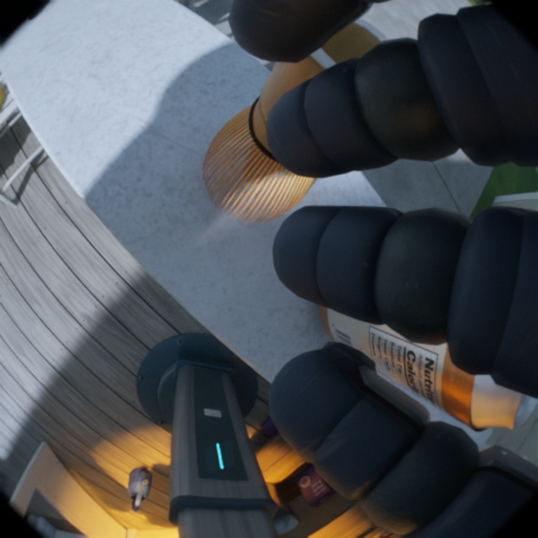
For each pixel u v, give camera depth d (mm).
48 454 780
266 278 146
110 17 99
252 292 144
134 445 984
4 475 673
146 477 846
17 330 801
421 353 71
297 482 941
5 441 729
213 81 128
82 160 112
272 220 144
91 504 839
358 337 108
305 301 153
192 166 130
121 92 114
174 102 123
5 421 747
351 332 113
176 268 132
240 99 133
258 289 145
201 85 126
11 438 751
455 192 1407
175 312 1010
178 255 132
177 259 132
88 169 114
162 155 125
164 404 907
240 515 324
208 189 123
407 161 1273
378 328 94
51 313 858
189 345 1013
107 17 98
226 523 296
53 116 102
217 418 622
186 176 130
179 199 130
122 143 118
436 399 67
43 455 736
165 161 126
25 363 815
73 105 105
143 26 109
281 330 151
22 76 85
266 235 144
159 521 1028
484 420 51
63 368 879
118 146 118
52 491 619
